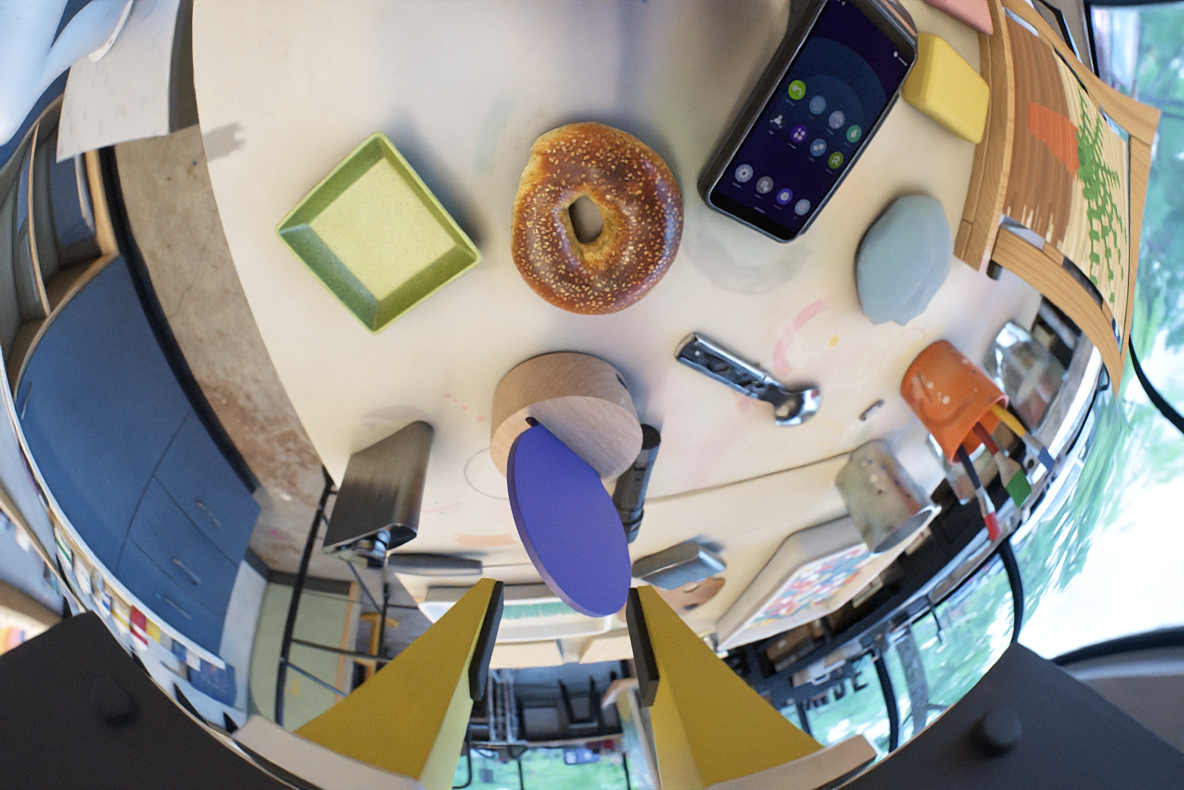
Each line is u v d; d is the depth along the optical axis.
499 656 0.627
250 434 1.320
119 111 0.244
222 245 0.947
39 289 0.418
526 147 0.211
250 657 1.383
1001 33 0.134
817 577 0.548
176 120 0.284
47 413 0.390
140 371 0.866
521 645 0.589
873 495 0.347
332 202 0.207
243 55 0.162
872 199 0.241
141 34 0.207
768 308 0.279
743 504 0.412
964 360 0.290
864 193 0.238
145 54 0.223
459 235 0.212
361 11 0.163
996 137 0.192
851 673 1.927
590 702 3.555
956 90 0.170
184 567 0.814
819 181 0.205
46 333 0.436
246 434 1.320
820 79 0.167
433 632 0.062
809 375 0.321
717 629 0.674
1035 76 0.132
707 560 0.427
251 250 0.220
